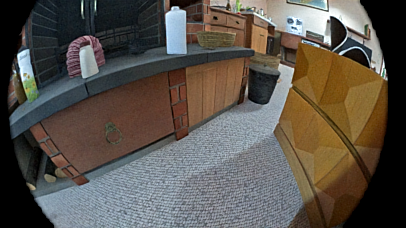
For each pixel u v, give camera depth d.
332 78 0.219
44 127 0.158
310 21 1.634
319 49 0.257
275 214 0.247
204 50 0.507
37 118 0.125
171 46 0.421
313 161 0.270
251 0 1.894
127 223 0.226
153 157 0.504
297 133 0.401
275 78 0.745
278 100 0.937
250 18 1.386
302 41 1.766
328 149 0.214
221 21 1.116
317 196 0.197
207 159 0.504
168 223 0.258
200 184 0.400
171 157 0.511
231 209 0.303
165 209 0.304
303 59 0.353
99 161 0.340
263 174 0.410
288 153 0.446
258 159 0.481
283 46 2.355
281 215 0.235
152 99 0.419
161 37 0.688
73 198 0.214
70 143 0.242
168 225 0.252
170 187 0.385
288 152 0.448
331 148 0.203
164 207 0.311
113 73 0.275
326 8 1.099
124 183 0.368
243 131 0.647
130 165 0.450
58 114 0.197
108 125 0.332
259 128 0.659
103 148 0.342
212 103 0.655
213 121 0.730
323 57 0.244
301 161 0.355
